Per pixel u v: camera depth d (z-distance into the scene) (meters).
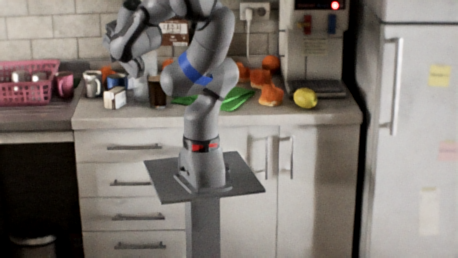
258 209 3.097
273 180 3.050
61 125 2.928
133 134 2.978
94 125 2.929
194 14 2.284
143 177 3.045
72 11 3.357
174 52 3.428
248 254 3.174
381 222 2.971
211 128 2.599
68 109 3.030
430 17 2.669
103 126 2.930
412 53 2.719
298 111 2.944
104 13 3.361
